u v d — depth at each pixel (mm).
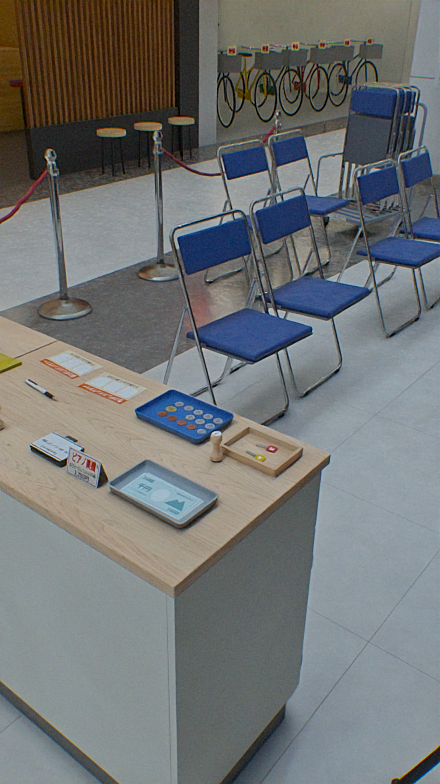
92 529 1315
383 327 3946
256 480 1458
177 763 1427
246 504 1388
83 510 1363
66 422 1642
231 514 1360
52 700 1709
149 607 1265
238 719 1613
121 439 1583
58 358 1927
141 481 1440
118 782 1645
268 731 1812
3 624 1722
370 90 5532
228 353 2803
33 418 1655
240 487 1436
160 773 1490
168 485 1429
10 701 1902
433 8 6626
